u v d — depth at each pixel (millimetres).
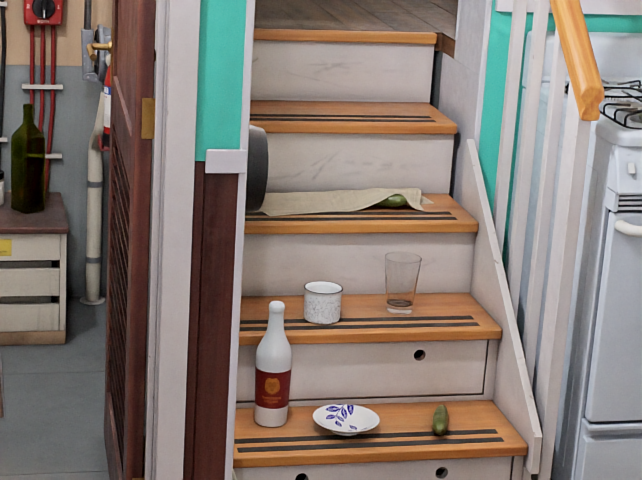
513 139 3726
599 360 3414
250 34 2737
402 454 3395
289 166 3894
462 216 3817
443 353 3626
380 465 3414
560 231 3365
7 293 4300
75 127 4607
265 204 3802
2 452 3692
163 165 2775
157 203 2806
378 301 3749
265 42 4021
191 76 2725
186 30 2698
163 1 2698
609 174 3321
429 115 4016
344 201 3838
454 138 4036
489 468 3478
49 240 4281
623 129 3303
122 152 3155
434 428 3450
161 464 2939
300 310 3653
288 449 3358
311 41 4048
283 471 3365
